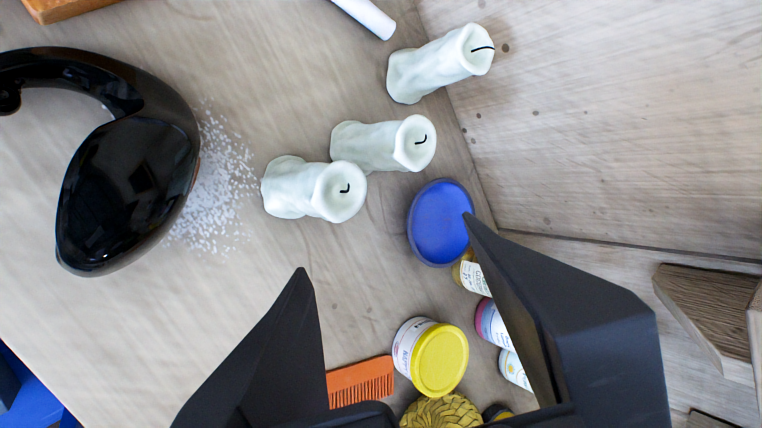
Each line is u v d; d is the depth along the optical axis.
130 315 0.315
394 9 0.435
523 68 0.398
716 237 0.343
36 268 0.282
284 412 0.116
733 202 0.319
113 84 0.272
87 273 0.233
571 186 0.428
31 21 0.274
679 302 0.341
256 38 0.356
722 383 0.414
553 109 0.397
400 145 0.310
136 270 0.315
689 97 0.305
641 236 0.396
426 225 0.459
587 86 0.359
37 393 0.771
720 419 0.439
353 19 0.408
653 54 0.308
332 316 0.414
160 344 0.328
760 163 0.293
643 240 0.397
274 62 0.366
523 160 0.460
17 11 0.270
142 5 0.308
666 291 0.357
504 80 0.423
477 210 0.523
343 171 0.285
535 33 0.370
